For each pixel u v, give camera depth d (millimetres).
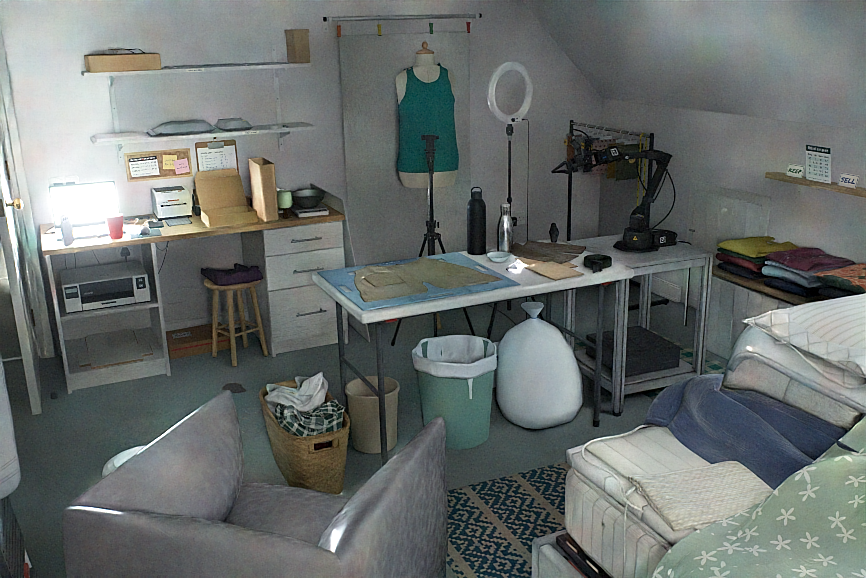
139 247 4837
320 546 1837
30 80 4392
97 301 4268
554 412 3724
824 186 4198
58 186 4395
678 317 5162
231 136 4888
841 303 2477
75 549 1915
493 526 3084
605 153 3763
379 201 5280
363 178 5200
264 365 4591
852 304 2461
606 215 6025
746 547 1783
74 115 4520
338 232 4651
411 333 5007
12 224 4173
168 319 5014
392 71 5096
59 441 3802
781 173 4503
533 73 5591
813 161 4243
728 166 4883
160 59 4382
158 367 4492
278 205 4553
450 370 3491
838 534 1791
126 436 3833
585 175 5971
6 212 3780
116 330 4837
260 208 4541
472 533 3047
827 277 3844
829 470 1825
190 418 2333
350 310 3190
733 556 1756
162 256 4904
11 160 4441
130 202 4753
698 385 2346
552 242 3938
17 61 4345
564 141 5661
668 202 5402
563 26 5326
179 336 4824
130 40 4538
